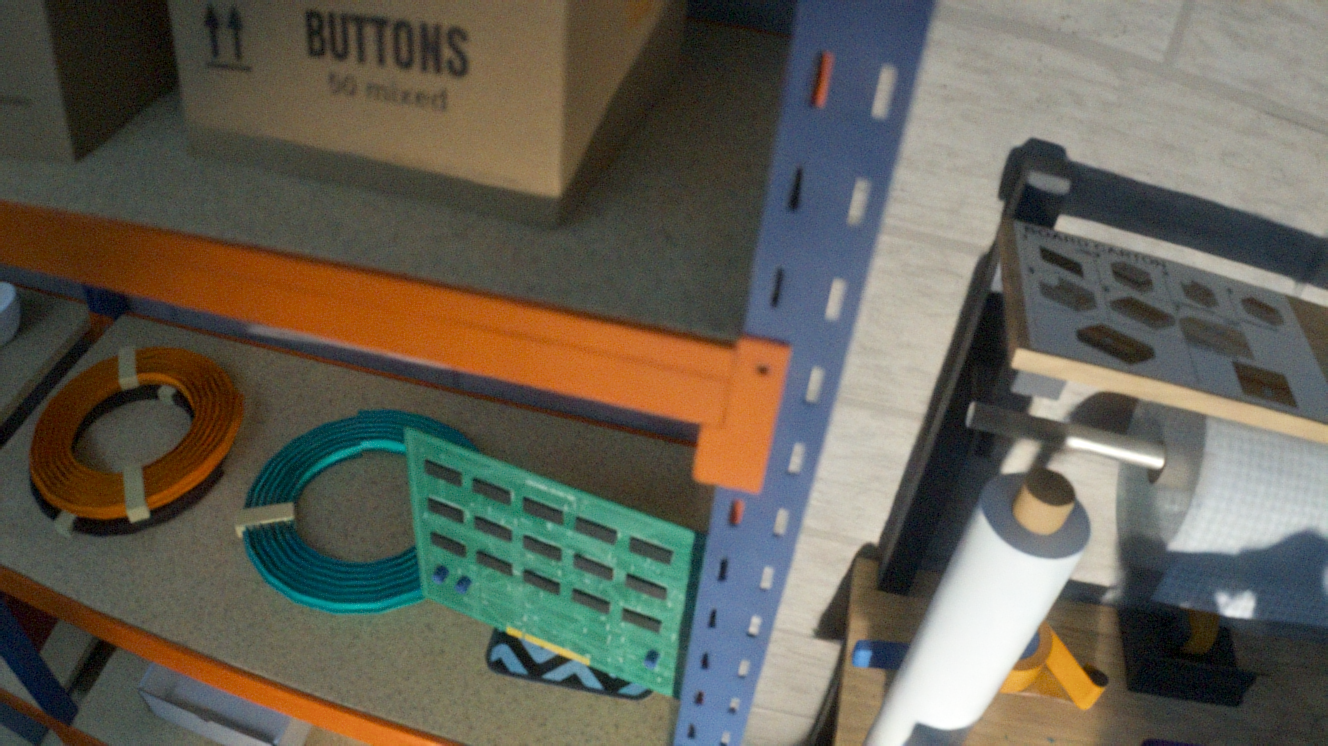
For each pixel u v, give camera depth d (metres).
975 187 0.853
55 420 0.931
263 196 0.490
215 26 0.451
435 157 0.479
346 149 0.488
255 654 0.808
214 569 0.870
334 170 0.499
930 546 1.178
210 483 0.939
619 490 1.035
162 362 1.034
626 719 0.826
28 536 0.845
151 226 0.457
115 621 0.798
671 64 0.636
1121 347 0.681
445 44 0.435
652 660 0.799
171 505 0.897
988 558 0.687
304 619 0.848
